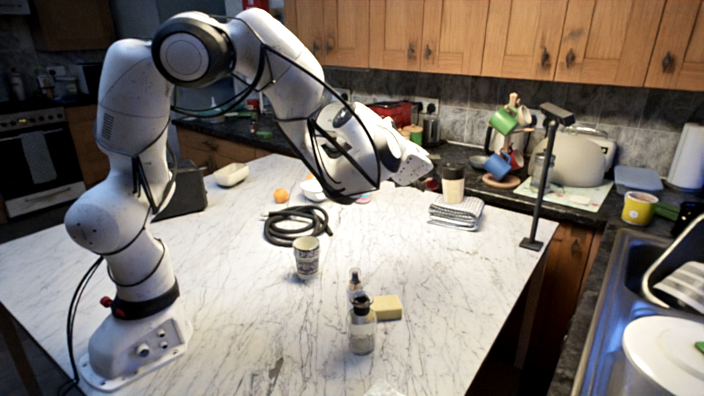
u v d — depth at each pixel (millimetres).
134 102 655
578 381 758
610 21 1461
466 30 1764
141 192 749
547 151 1152
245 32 649
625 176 1620
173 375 812
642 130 1747
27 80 3505
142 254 764
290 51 677
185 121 2808
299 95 704
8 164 3251
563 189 1618
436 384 790
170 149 826
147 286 801
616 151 1830
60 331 929
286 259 1209
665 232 1305
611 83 1512
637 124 1751
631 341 679
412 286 1084
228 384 791
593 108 1830
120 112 657
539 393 1815
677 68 1387
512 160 1676
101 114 668
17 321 976
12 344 1345
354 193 840
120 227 683
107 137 676
